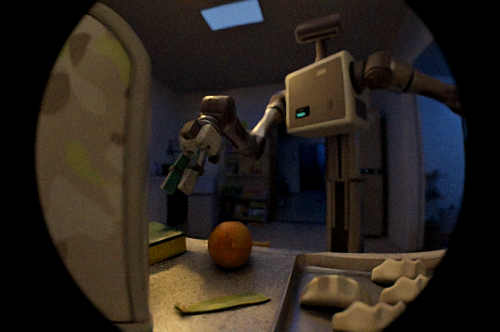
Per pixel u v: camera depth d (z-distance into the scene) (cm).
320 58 77.2
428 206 280.3
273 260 26.8
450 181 271.9
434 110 287.0
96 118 11.6
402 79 54.6
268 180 349.6
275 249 30.7
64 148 10.3
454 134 274.2
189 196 255.5
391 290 14.6
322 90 69.8
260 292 19.2
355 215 77.6
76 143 10.8
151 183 248.3
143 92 13.4
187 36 225.8
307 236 266.8
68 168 10.4
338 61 64.9
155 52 255.7
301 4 176.1
